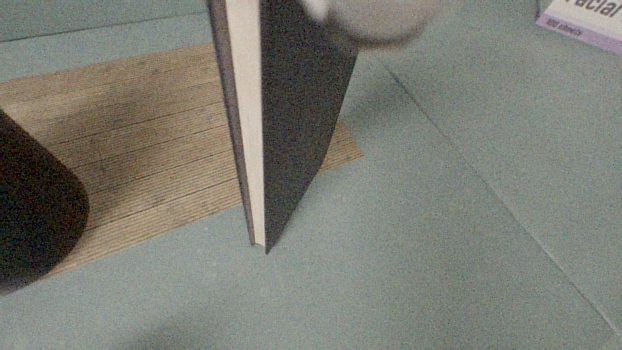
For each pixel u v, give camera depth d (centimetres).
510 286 24.2
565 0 43.5
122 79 30.0
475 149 31.6
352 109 32.2
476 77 38.0
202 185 25.1
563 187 30.4
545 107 36.7
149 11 34.5
